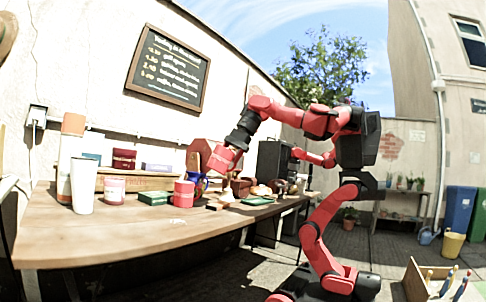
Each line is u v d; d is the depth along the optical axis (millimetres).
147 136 1045
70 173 360
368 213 2858
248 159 2011
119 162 694
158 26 1005
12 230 363
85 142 594
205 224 532
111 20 735
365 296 747
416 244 1785
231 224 566
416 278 796
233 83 1715
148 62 994
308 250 997
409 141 2524
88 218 363
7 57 286
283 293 910
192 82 1306
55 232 236
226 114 1670
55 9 429
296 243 2179
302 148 3526
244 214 700
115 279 850
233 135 768
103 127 812
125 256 287
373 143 847
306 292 948
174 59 1149
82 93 703
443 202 1995
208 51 1412
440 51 2006
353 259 1667
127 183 696
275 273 1451
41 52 453
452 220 1554
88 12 602
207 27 1345
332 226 2941
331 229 2776
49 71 522
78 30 592
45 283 456
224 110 1644
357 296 780
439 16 1837
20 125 432
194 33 1265
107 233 326
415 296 686
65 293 545
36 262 137
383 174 2780
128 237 341
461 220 1425
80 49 637
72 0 491
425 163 2307
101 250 255
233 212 711
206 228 500
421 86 2827
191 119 1351
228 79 1651
